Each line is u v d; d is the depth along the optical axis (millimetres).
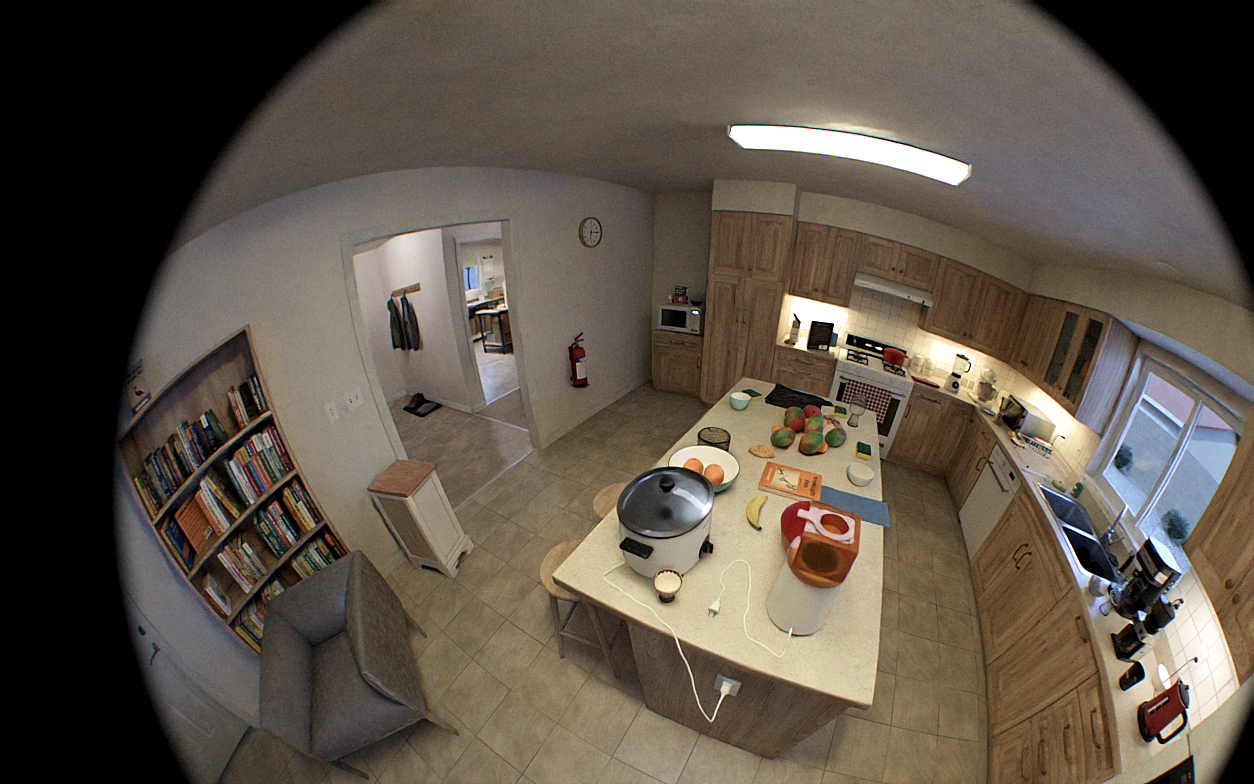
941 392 2615
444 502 1733
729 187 2316
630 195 2719
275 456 743
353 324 1096
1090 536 1142
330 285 863
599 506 1544
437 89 360
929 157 849
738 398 1816
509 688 1373
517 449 3008
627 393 4114
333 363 1066
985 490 2119
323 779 605
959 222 1720
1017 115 285
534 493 2531
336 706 680
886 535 2422
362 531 1498
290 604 744
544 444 3029
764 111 899
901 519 2581
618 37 377
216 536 441
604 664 1558
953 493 2710
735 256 2728
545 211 1979
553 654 1561
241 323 436
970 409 2582
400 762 906
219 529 450
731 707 974
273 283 530
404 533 1606
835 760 1216
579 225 2362
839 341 3321
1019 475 1625
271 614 651
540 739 1210
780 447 1505
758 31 351
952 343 2782
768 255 2614
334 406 1149
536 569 1973
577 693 1419
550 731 1250
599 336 3260
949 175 905
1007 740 957
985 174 786
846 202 2232
